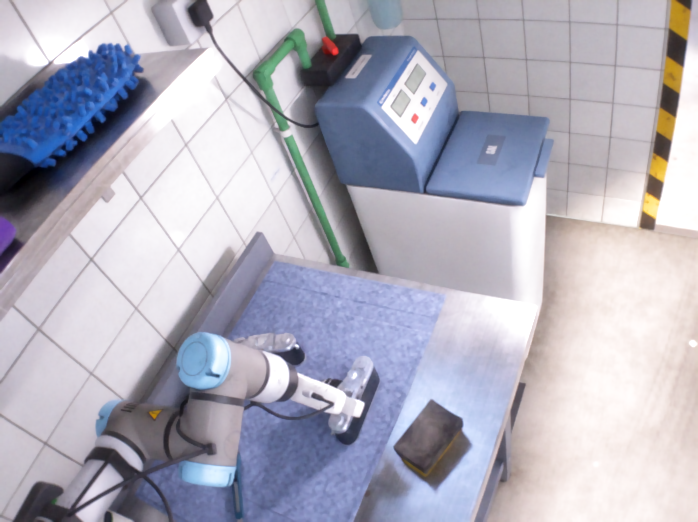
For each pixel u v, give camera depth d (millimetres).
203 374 545
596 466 1528
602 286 1935
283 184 1354
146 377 1032
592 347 1791
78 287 859
